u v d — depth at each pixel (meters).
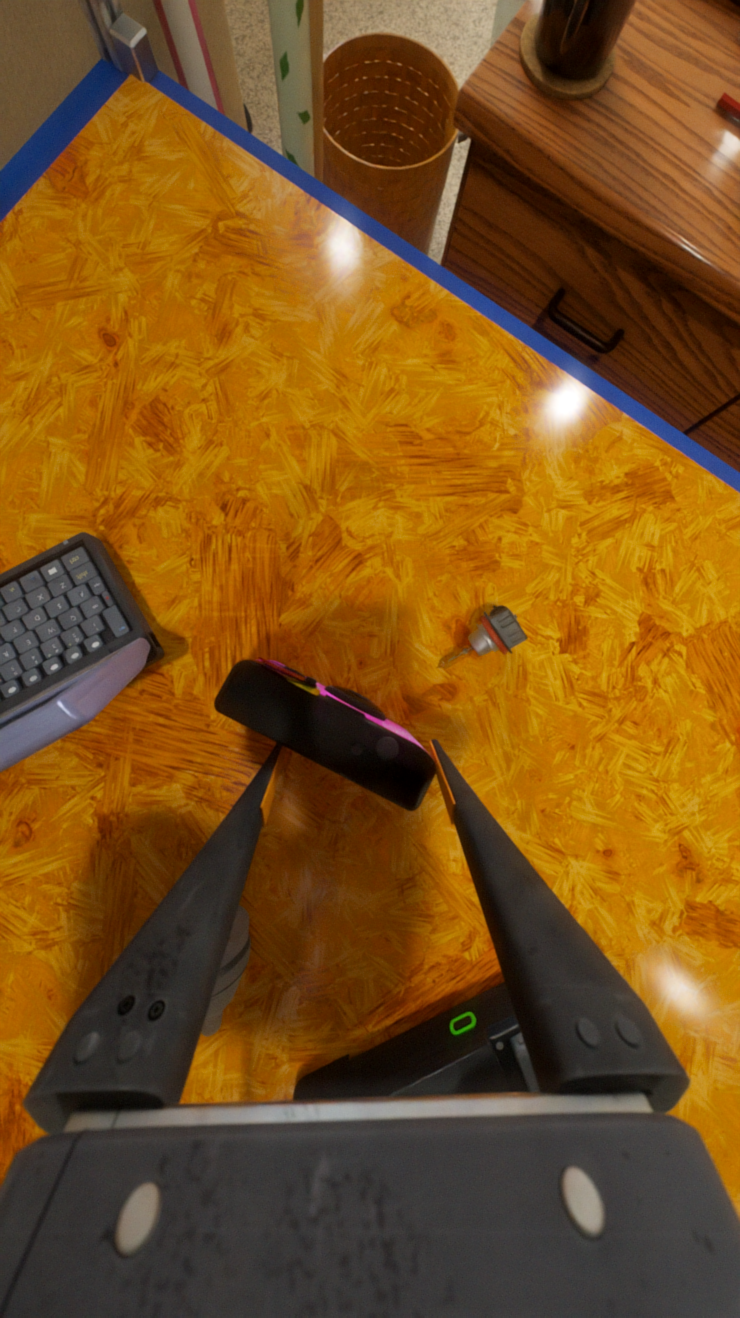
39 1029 0.205
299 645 0.228
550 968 0.087
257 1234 0.050
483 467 0.243
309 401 0.238
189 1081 0.208
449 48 1.141
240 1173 0.055
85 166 0.239
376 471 0.238
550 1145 0.057
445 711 0.231
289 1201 0.053
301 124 0.411
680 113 0.331
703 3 0.341
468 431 0.244
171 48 0.361
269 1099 0.210
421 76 0.836
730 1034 0.229
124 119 0.243
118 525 0.226
